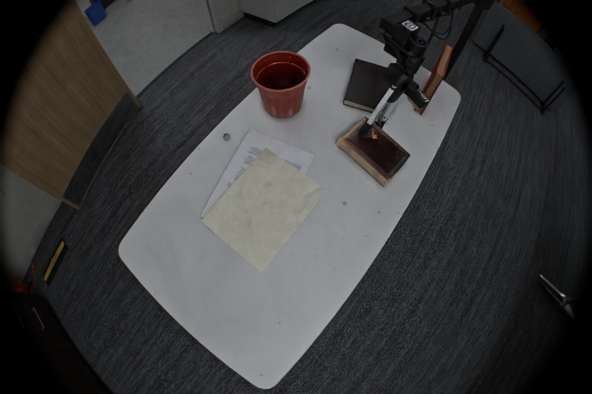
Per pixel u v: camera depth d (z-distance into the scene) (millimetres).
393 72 638
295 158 797
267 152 802
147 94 1800
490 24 1714
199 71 1850
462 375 1180
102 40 2137
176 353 1256
